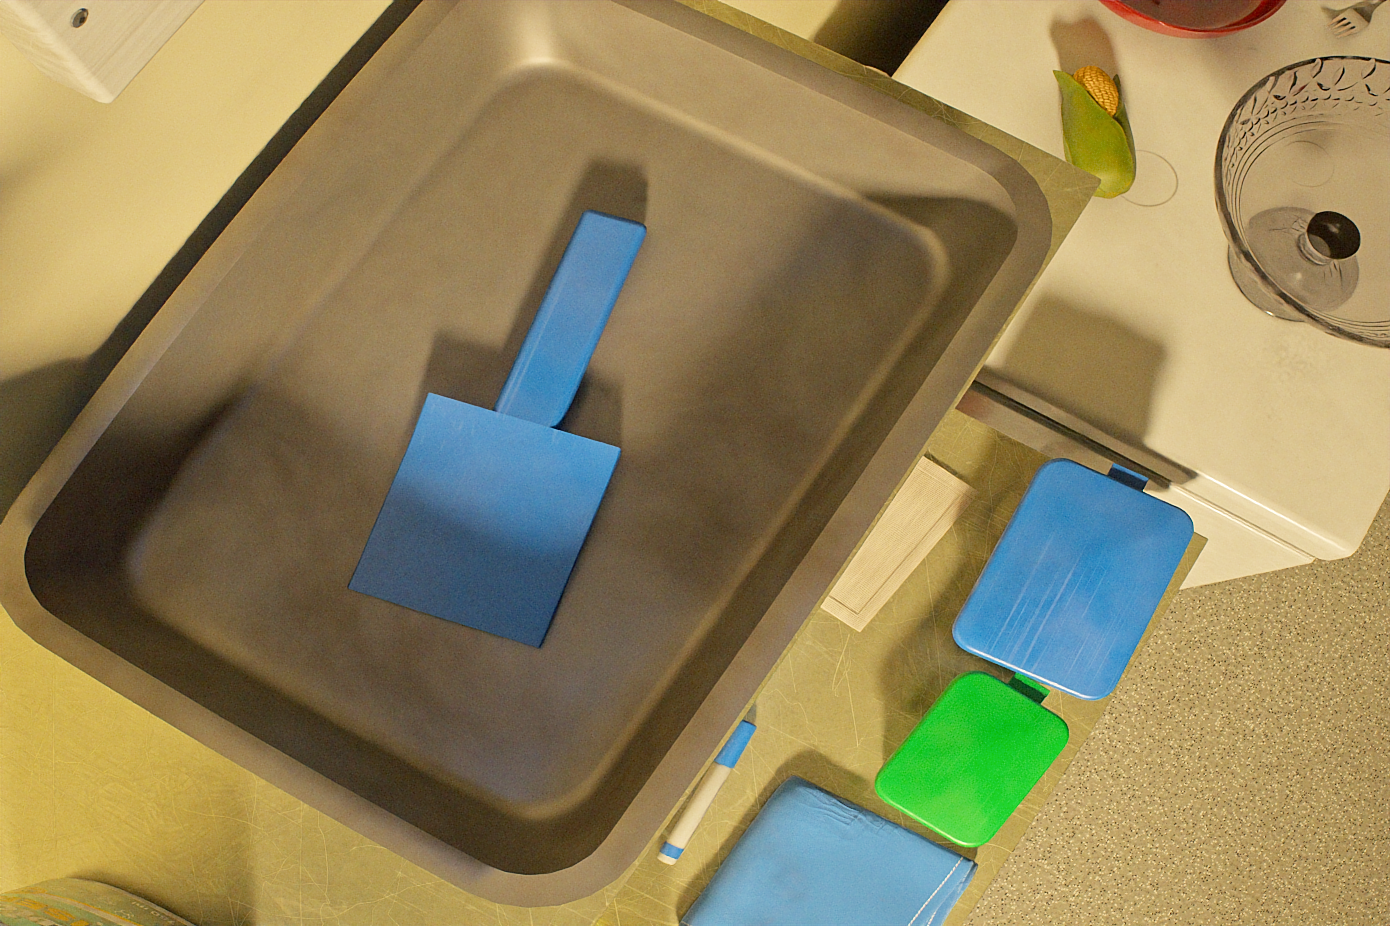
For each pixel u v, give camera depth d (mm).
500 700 516
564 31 550
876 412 522
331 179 514
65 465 474
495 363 545
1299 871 1824
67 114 387
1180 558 949
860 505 474
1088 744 1863
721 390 544
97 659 459
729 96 539
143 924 463
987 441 1035
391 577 523
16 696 516
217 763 512
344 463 535
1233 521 1138
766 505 534
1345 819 1840
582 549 529
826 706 991
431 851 447
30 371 458
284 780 451
